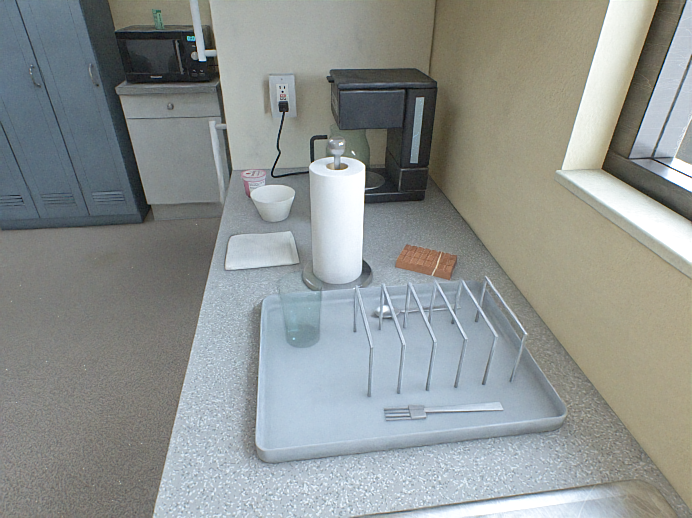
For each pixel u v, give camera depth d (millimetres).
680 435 524
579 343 703
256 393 648
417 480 537
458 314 799
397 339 742
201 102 2622
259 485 530
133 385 1816
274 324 772
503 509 506
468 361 701
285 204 1077
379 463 556
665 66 599
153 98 2575
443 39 1206
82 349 1989
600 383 660
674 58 594
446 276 897
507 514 502
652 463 559
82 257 2641
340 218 782
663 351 541
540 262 800
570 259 712
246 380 669
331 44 1250
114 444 1586
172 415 1693
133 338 2052
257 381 667
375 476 541
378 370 683
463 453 569
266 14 1189
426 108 1073
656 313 548
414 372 680
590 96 660
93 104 2523
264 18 1193
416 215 1144
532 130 798
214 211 3078
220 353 716
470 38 1034
